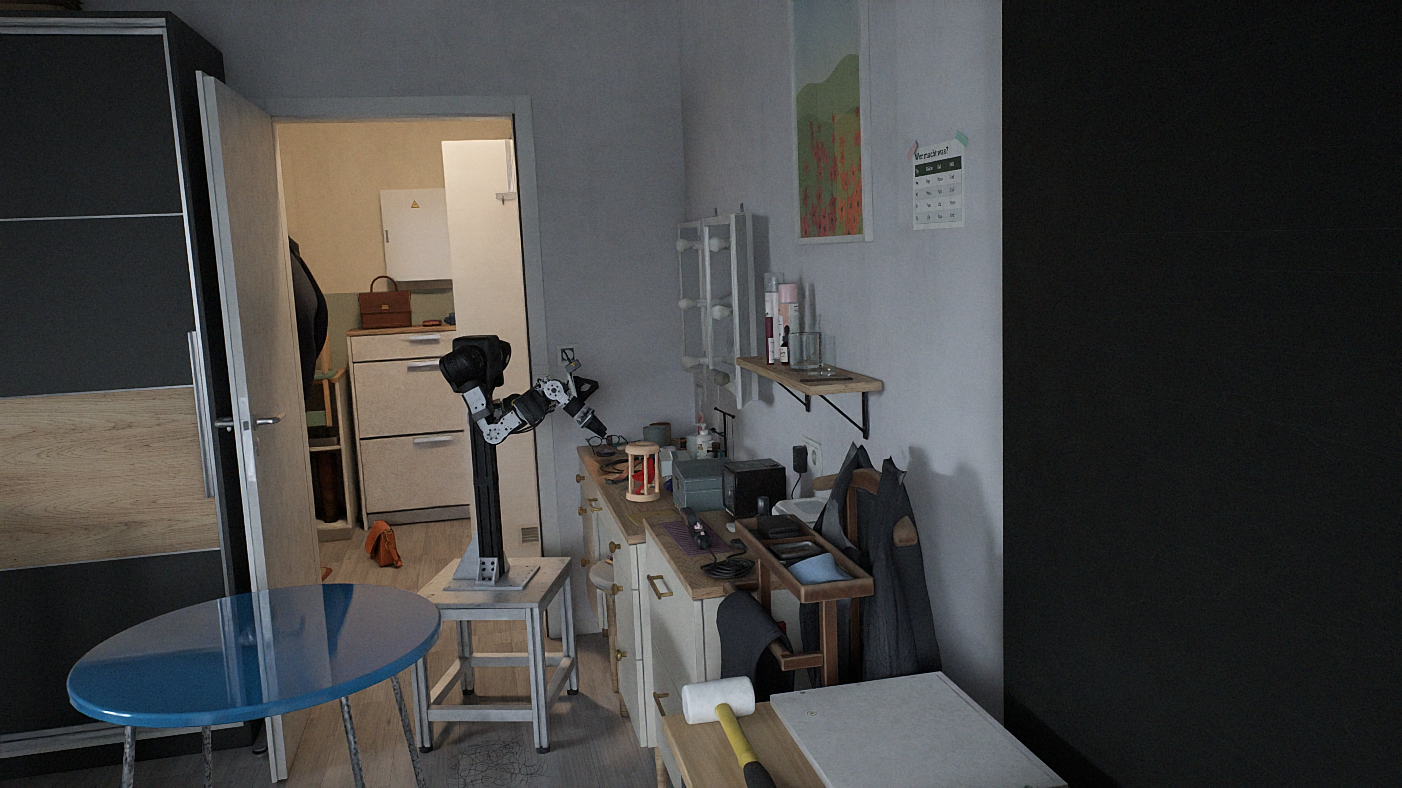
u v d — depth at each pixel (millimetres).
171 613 2328
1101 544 1328
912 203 1977
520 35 3775
